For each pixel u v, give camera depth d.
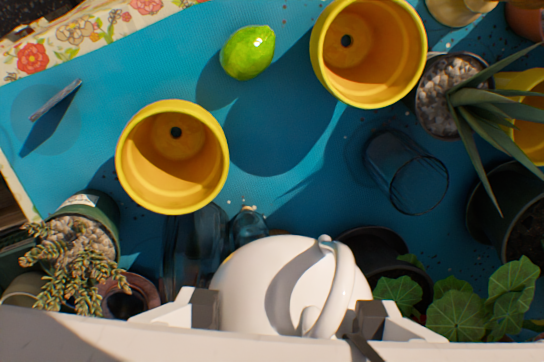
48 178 0.484
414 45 0.394
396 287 0.416
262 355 0.113
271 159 0.512
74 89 0.447
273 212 0.542
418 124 0.518
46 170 0.480
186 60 0.452
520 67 0.503
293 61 0.467
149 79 0.455
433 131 0.443
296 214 0.547
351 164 0.528
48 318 0.120
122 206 0.512
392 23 0.406
